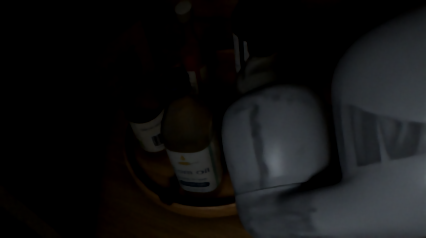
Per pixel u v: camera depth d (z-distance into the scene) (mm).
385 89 213
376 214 227
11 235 880
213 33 882
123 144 761
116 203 781
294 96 281
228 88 770
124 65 598
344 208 239
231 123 304
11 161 917
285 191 285
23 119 962
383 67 214
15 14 906
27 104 979
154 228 732
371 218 230
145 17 972
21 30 933
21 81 810
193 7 898
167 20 944
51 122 835
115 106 886
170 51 901
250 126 291
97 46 781
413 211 214
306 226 265
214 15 888
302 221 265
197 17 917
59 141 896
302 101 280
